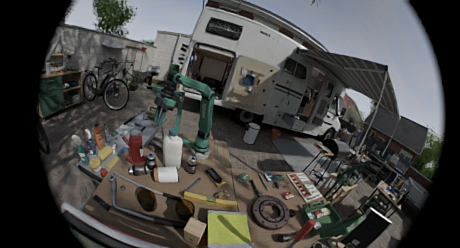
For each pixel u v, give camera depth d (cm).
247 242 30.2
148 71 64.4
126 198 29.9
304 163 261.5
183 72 266.1
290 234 36.7
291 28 542.0
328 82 333.8
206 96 78.9
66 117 76.9
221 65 483.9
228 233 32.9
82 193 37.8
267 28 258.7
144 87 395.1
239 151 237.2
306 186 76.7
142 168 44.1
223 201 48.4
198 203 46.2
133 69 362.7
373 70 106.2
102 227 8.7
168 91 46.9
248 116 356.1
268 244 33.4
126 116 189.7
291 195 64.7
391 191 71.7
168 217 33.4
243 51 274.5
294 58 299.9
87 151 75.8
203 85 68.1
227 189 60.6
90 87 145.2
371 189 187.8
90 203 16.2
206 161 99.3
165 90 46.2
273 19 518.5
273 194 65.1
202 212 42.5
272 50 283.7
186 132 234.3
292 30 560.3
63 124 64.6
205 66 473.4
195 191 52.1
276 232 39.9
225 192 58.1
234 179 69.6
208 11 219.9
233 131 312.8
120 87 305.7
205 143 97.7
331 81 333.7
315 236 36.6
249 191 63.5
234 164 195.7
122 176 36.6
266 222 42.7
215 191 56.7
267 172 84.9
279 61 297.4
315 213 50.6
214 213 39.7
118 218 20.5
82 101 136.6
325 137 466.5
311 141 439.6
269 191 66.9
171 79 47.0
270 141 326.0
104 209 19.1
